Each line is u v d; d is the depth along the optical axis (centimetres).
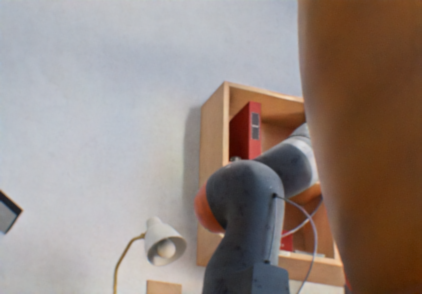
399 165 89.3
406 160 88.7
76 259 318.6
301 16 106.4
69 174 329.5
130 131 345.4
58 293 311.7
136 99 351.6
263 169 227.5
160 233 299.4
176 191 343.2
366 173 93.2
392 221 89.5
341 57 97.5
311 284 350.0
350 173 95.7
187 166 349.0
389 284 90.8
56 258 316.0
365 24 94.5
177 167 347.2
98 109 343.8
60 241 318.8
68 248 319.0
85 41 352.7
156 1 372.2
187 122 356.3
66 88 342.0
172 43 367.5
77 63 347.8
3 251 310.0
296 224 356.6
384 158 91.0
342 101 97.4
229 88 344.4
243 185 224.0
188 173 348.0
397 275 89.5
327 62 99.9
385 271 90.9
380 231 91.0
